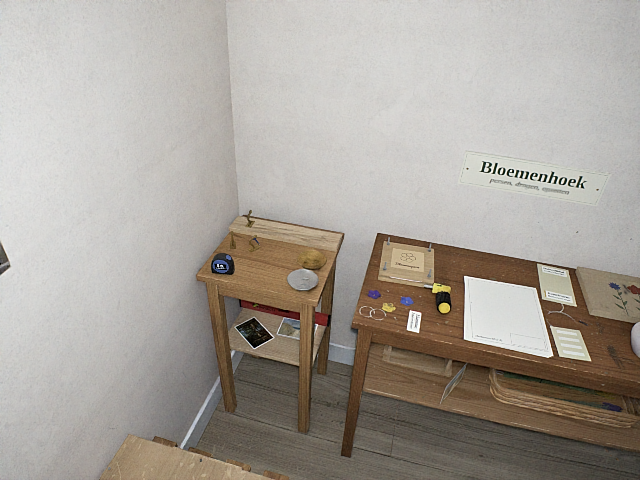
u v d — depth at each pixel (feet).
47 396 3.003
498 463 5.750
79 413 3.381
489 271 4.967
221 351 5.463
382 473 5.600
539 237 5.006
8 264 2.462
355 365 4.670
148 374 4.348
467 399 4.990
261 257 5.004
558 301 4.577
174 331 4.738
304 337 4.903
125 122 3.316
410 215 5.295
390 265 4.791
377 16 4.170
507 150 4.556
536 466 5.722
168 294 4.467
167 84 3.758
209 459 4.011
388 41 4.271
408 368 5.332
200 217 4.858
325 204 5.525
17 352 2.680
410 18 4.104
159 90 3.662
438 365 5.337
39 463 3.017
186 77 4.032
